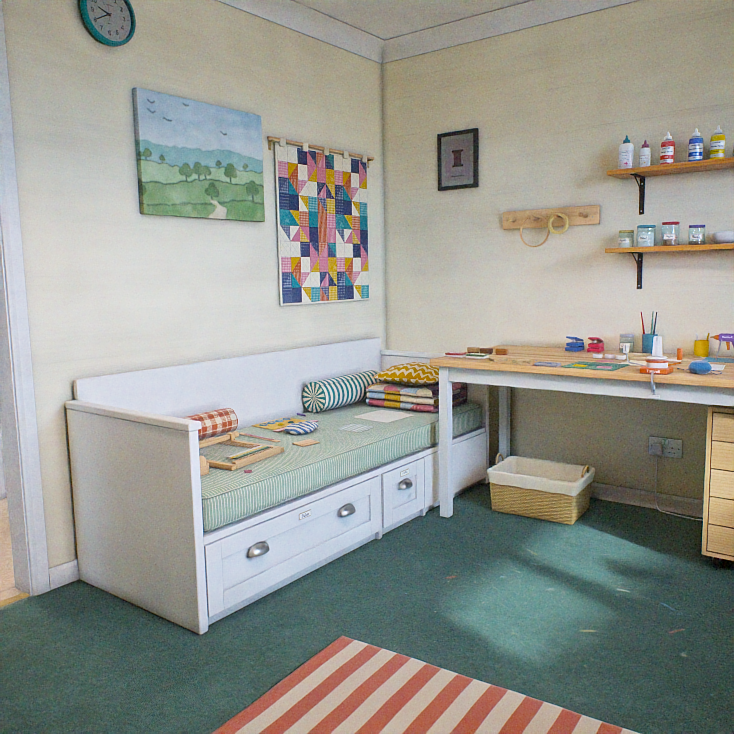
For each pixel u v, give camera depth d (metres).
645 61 3.090
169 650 2.109
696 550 2.778
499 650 2.073
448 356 3.193
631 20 3.106
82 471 2.515
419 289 3.950
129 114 2.689
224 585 2.271
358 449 2.808
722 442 2.518
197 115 2.908
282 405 3.403
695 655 2.026
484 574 2.596
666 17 3.018
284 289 3.402
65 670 2.011
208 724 1.756
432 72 3.743
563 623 2.224
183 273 2.938
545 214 3.428
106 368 2.678
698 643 2.090
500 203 3.589
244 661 2.040
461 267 3.770
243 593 2.330
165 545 2.252
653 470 3.270
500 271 3.632
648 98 3.099
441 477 3.198
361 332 3.940
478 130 3.618
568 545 2.854
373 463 2.890
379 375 3.545
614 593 2.423
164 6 2.784
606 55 3.188
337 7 3.327
